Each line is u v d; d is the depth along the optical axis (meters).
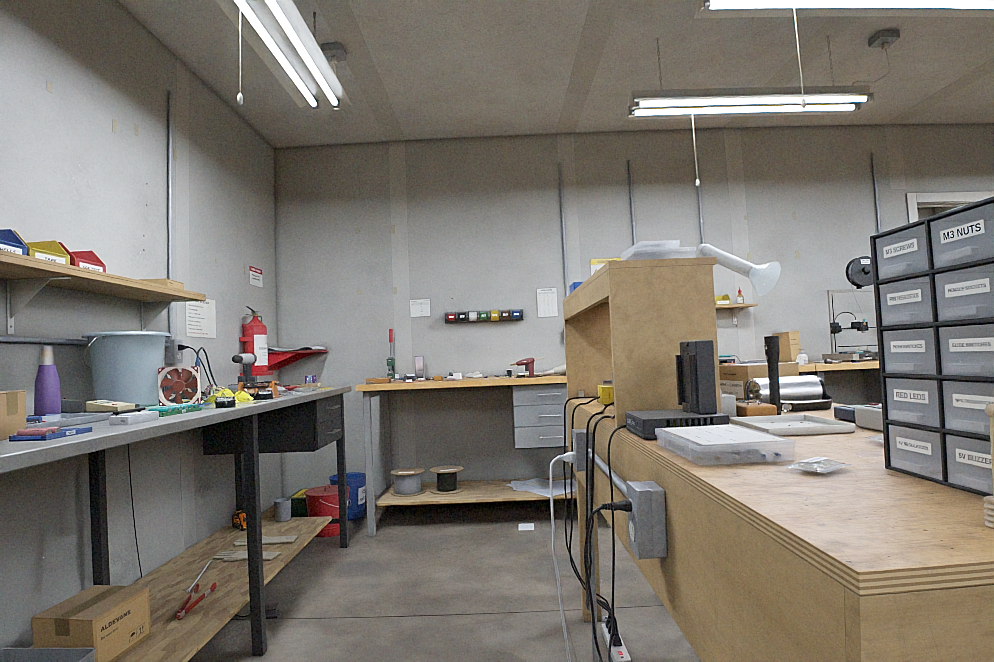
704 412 1.085
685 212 3.971
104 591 1.696
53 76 1.921
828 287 3.937
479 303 3.958
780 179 3.974
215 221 3.111
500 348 3.943
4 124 1.709
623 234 3.968
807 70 3.161
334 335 3.959
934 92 3.459
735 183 3.975
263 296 3.740
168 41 2.610
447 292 3.964
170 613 1.891
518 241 3.974
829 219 3.958
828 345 3.919
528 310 3.952
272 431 2.691
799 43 2.867
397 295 3.966
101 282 1.862
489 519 3.532
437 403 3.931
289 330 3.964
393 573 2.684
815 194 3.967
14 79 1.748
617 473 1.269
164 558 2.480
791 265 3.946
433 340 3.950
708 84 3.314
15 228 1.748
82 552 1.977
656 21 2.648
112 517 2.152
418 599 2.377
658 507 0.897
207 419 1.581
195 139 2.915
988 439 0.560
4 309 1.696
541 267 3.964
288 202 4.004
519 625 2.106
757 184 3.974
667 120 3.833
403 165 4.006
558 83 3.248
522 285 3.960
